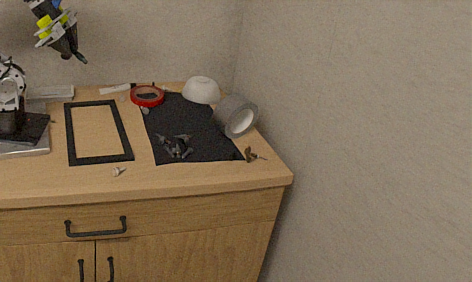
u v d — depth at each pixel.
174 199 0.818
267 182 0.810
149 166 0.850
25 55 1.166
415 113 0.584
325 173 0.805
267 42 1.048
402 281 0.651
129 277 0.899
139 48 1.192
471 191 0.540
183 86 1.210
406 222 0.620
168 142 0.917
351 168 0.724
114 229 0.834
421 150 0.581
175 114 1.052
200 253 0.891
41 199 0.770
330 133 0.792
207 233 0.867
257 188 0.830
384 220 0.654
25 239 0.822
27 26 1.132
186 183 0.798
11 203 0.767
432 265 0.605
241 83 1.211
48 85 1.210
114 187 0.789
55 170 0.840
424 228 0.598
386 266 0.668
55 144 0.928
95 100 1.128
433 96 0.558
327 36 0.800
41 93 1.165
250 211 0.854
